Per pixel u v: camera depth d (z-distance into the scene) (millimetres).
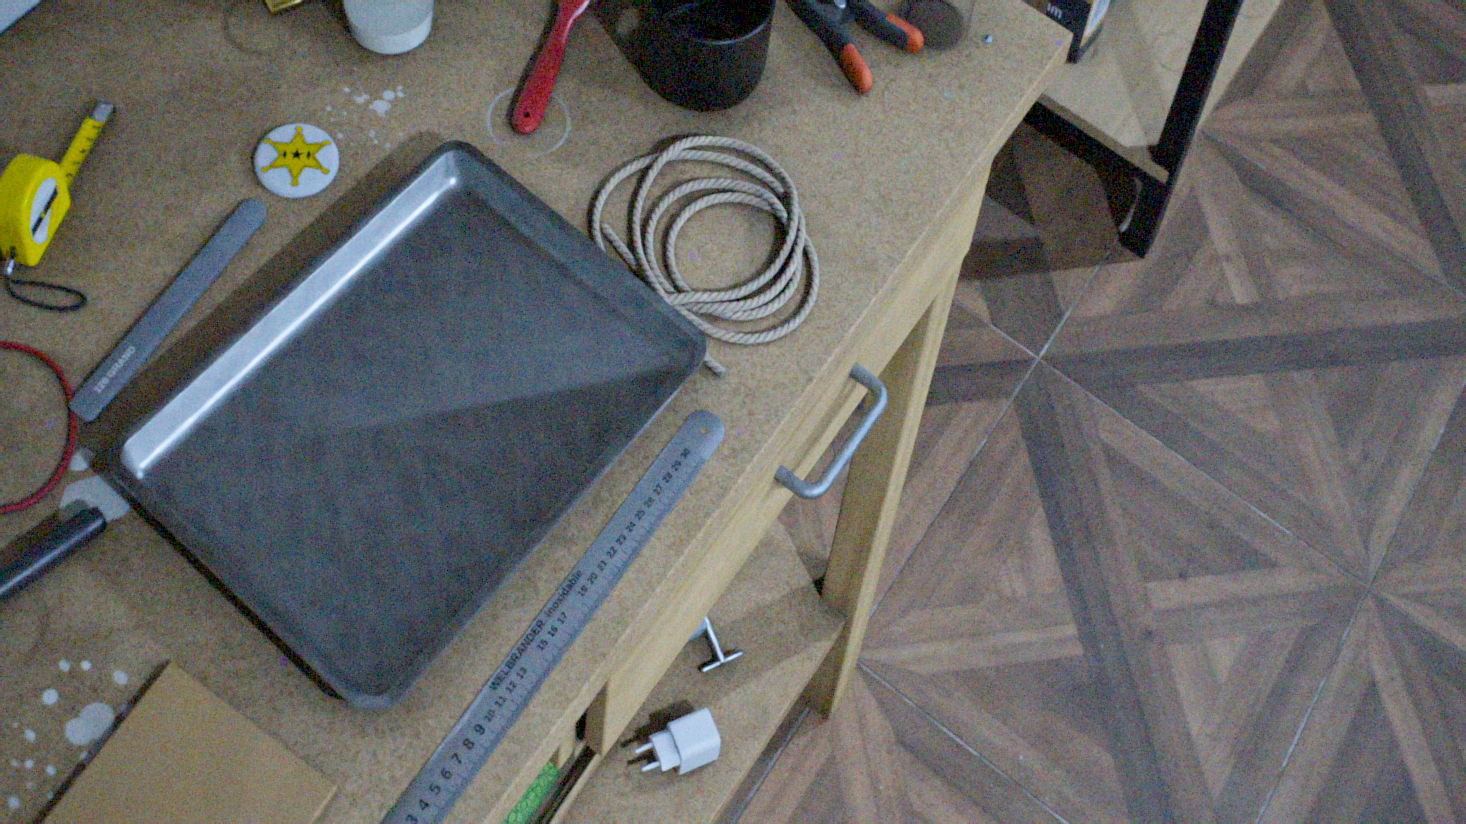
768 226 1254
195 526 1076
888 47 1360
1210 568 2213
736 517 1221
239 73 1270
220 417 1118
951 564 2172
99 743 1001
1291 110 2650
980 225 2461
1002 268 2426
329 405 1132
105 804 977
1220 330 2414
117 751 993
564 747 1187
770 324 1209
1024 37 1383
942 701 2074
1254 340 2412
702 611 1256
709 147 1286
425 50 1302
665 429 1155
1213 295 2445
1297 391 2375
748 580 1913
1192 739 2087
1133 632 2152
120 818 974
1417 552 2262
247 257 1187
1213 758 2077
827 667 1981
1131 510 2244
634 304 1185
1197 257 2477
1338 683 2149
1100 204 2508
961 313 2376
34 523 1067
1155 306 2422
